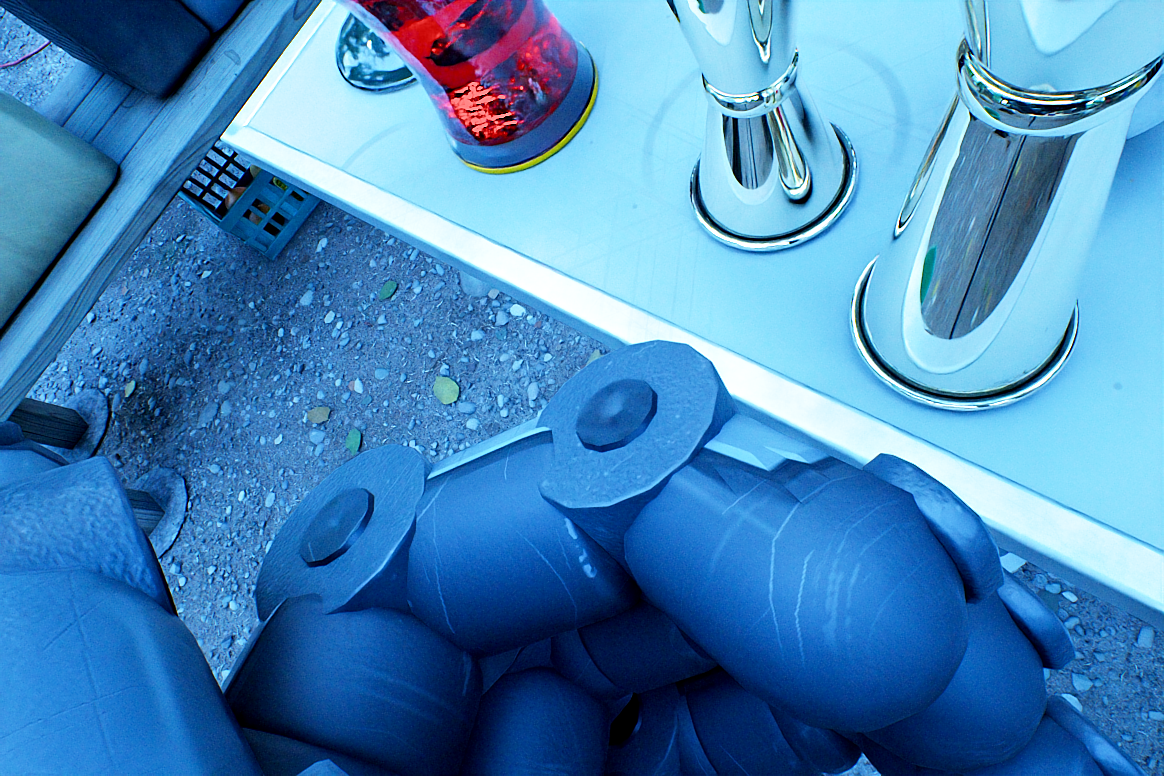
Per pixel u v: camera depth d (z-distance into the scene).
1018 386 0.138
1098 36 0.061
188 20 1.060
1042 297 0.109
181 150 1.039
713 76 0.136
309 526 0.053
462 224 0.218
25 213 0.981
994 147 0.084
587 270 0.194
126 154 1.093
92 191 1.037
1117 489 0.130
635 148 0.204
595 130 0.212
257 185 1.367
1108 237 0.147
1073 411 0.138
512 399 1.131
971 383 0.135
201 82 1.086
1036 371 0.136
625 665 0.060
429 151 0.237
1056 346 0.132
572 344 1.128
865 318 0.149
